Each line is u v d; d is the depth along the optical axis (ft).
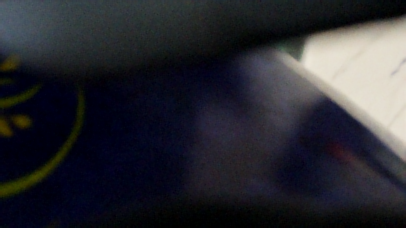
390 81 0.895
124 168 0.295
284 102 0.339
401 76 0.904
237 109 0.325
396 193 0.324
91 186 0.290
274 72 0.358
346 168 0.322
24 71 0.321
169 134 0.307
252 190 0.298
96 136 0.302
